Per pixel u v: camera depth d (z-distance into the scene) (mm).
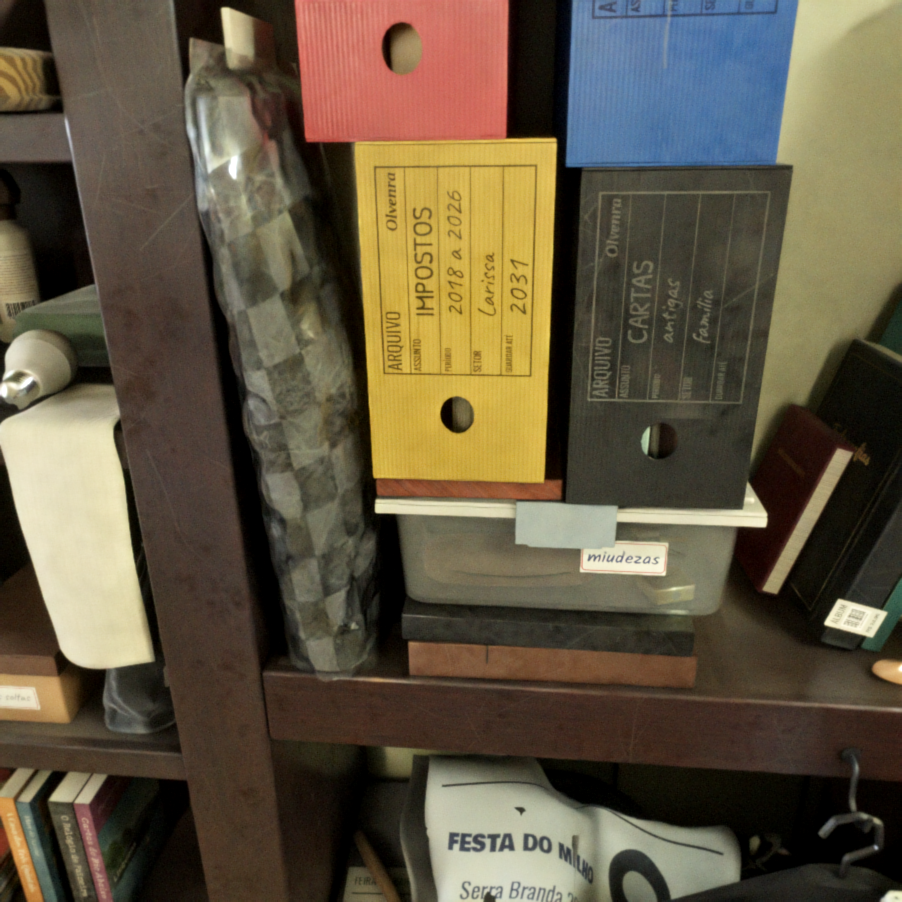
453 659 688
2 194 845
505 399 584
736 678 689
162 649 766
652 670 674
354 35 500
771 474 839
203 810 780
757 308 540
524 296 553
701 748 687
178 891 1017
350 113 518
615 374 569
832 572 726
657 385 568
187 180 545
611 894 907
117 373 607
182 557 666
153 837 1049
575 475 603
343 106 516
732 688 677
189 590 679
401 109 514
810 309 889
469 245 543
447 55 499
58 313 792
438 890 840
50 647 781
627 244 533
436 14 490
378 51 502
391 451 610
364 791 1185
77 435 634
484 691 688
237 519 647
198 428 618
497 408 587
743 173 508
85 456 636
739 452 581
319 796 933
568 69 514
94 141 541
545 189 524
